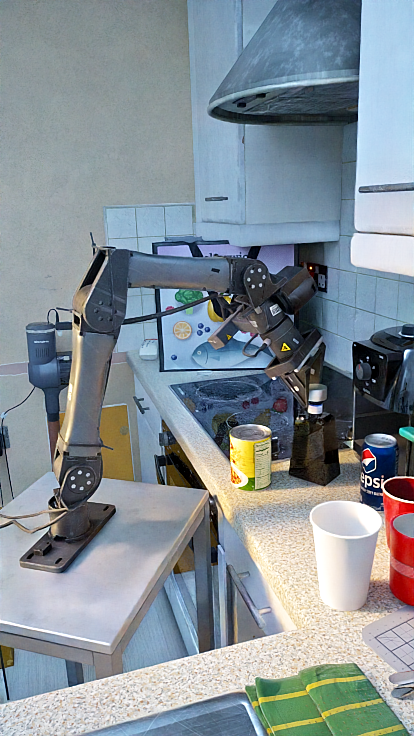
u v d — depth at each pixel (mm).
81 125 1845
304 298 977
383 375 977
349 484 1050
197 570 1094
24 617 751
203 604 1112
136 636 1951
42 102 1795
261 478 1030
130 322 925
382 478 927
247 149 1545
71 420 865
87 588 804
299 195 1620
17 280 1908
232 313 1051
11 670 1826
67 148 1850
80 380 852
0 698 1723
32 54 1754
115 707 600
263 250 1697
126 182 1929
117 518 982
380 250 957
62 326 1816
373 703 585
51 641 727
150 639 1935
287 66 1045
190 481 1371
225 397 1527
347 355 1722
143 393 1912
